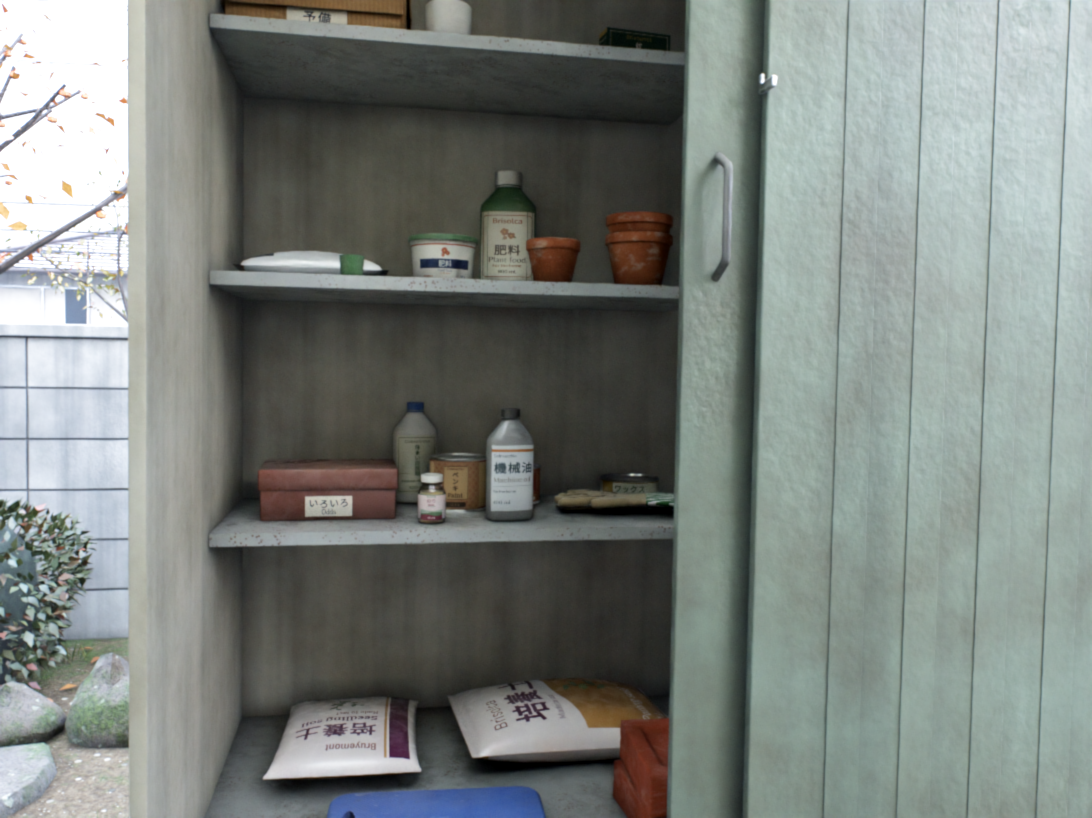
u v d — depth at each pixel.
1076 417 1.287
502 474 1.604
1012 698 1.291
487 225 1.793
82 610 3.611
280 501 1.579
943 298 1.241
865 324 1.222
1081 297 1.280
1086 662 1.311
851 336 1.219
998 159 1.246
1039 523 1.286
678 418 1.219
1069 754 1.313
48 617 3.222
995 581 1.276
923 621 1.258
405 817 1.405
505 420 1.618
